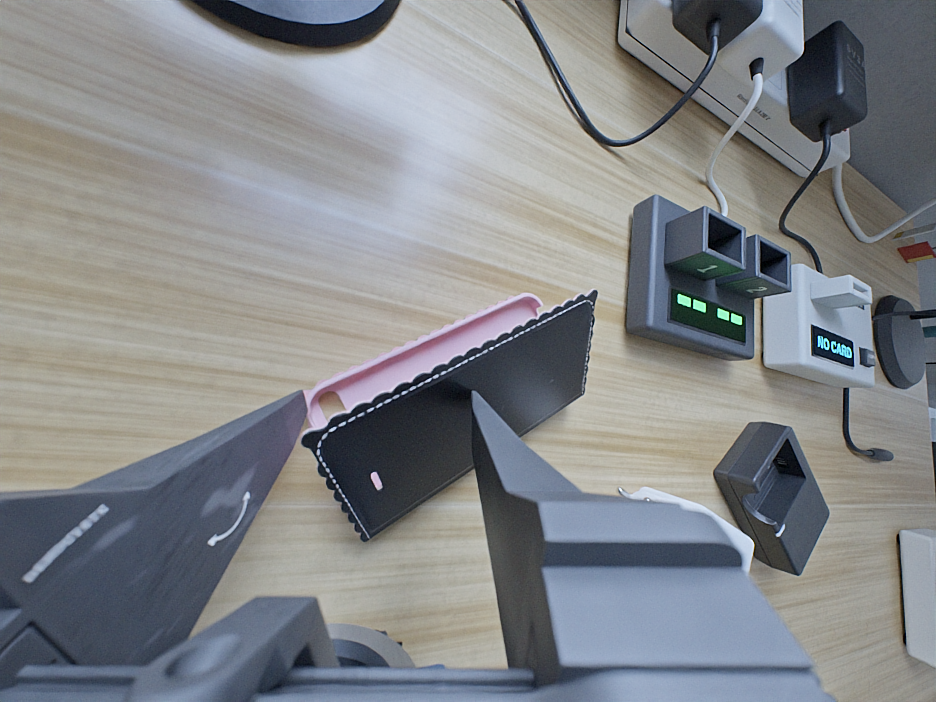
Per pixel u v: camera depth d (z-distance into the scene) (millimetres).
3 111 110
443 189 173
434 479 136
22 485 105
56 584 56
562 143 210
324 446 98
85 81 119
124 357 117
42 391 108
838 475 313
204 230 130
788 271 219
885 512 346
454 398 121
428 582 152
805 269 261
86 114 119
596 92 227
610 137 228
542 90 207
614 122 231
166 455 81
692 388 239
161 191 125
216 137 134
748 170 297
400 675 51
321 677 51
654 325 197
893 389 382
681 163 258
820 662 273
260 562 127
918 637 324
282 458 111
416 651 147
